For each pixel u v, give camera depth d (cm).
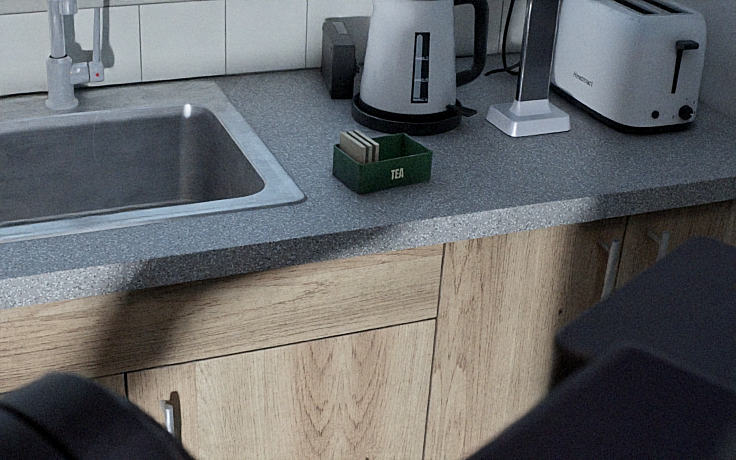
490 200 140.5
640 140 163.7
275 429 145.9
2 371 125.0
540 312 155.3
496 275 148.6
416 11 153.4
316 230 130.0
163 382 134.9
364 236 131.7
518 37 200.7
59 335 125.8
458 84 167.4
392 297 143.1
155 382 134.4
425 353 150.2
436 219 134.9
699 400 18.6
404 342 147.7
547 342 158.8
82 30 167.6
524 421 17.9
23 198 163.3
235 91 174.3
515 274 149.9
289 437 147.5
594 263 155.1
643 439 17.5
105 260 120.4
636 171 152.3
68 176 164.8
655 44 158.4
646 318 26.7
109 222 128.2
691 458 17.1
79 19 166.6
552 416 18.0
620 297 27.6
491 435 163.5
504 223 139.6
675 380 19.1
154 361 132.9
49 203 165.3
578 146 159.9
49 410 20.9
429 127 159.6
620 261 157.1
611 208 145.9
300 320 138.9
